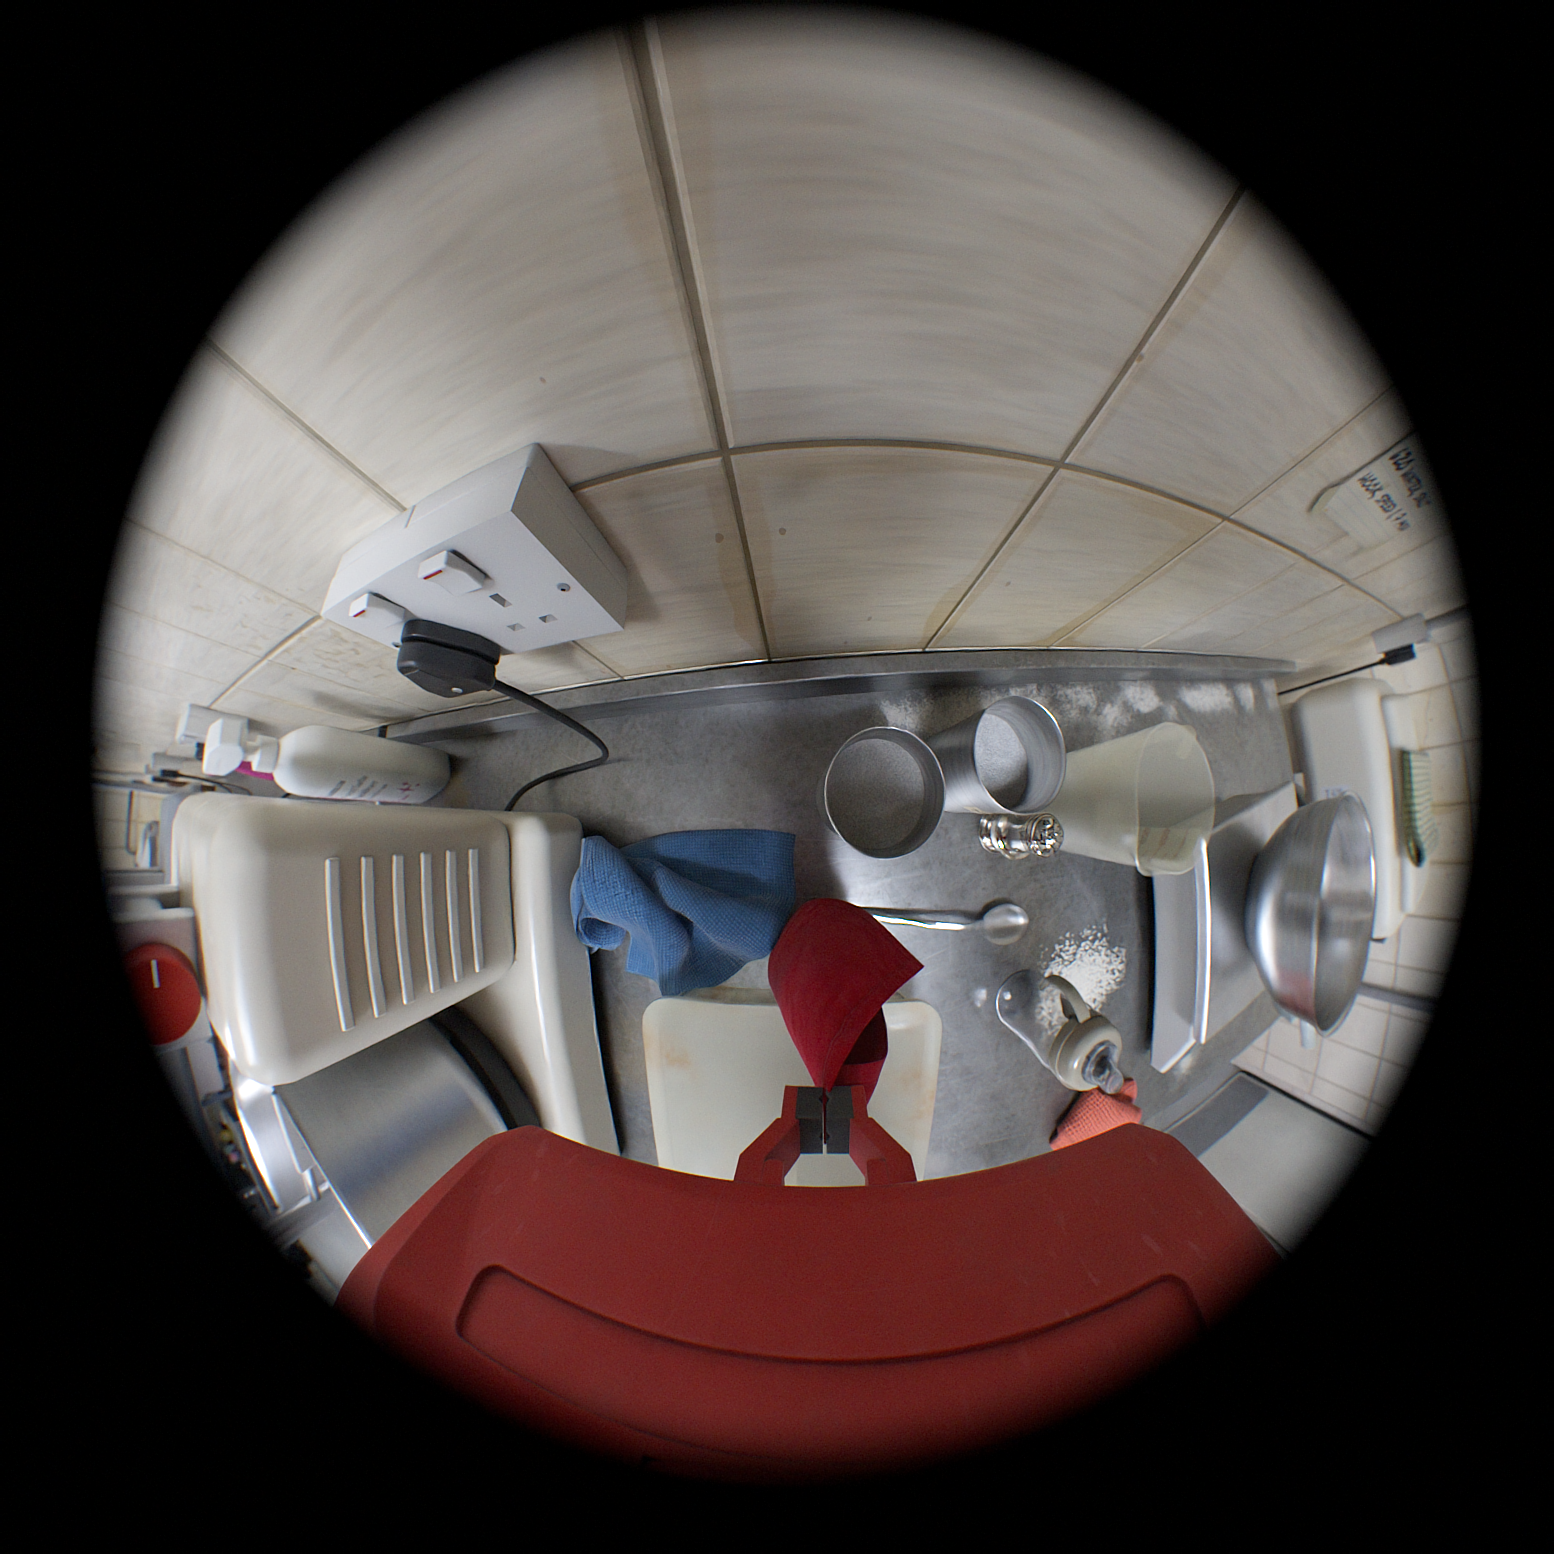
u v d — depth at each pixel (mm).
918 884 313
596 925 291
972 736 224
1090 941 289
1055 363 67
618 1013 300
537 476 91
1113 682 337
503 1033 209
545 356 62
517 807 342
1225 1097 715
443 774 338
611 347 65
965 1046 279
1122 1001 270
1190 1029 196
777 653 299
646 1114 277
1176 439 76
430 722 314
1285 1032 390
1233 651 282
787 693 330
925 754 228
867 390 88
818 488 131
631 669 300
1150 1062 236
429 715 331
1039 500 129
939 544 167
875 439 109
